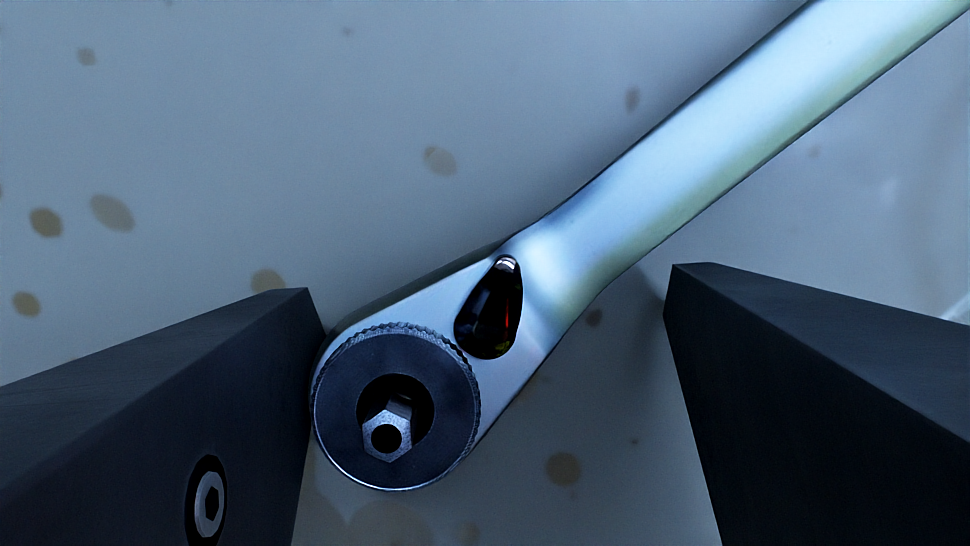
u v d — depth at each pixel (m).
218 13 0.101
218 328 0.073
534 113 0.104
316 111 0.103
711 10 0.103
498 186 0.105
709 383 0.080
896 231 0.107
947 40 0.104
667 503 0.110
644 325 0.107
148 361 0.061
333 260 0.105
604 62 0.103
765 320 0.061
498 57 0.103
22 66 0.102
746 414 0.068
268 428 0.077
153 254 0.105
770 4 0.103
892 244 0.107
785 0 0.103
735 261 0.107
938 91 0.105
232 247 0.105
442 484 0.109
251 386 0.073
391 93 0.103
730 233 0.106
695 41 0.103
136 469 0.050
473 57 0.103
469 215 0.105
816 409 0.052
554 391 0.108
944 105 0.105
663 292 0.107
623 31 0.103
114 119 0.103
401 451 0.074
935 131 0.105
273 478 0.077
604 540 0.111
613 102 0.104
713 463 0.080
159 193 0.104
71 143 0.103
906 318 0.059
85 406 0.050
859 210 0.106
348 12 0.102
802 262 0.107
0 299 0.105
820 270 0.107
